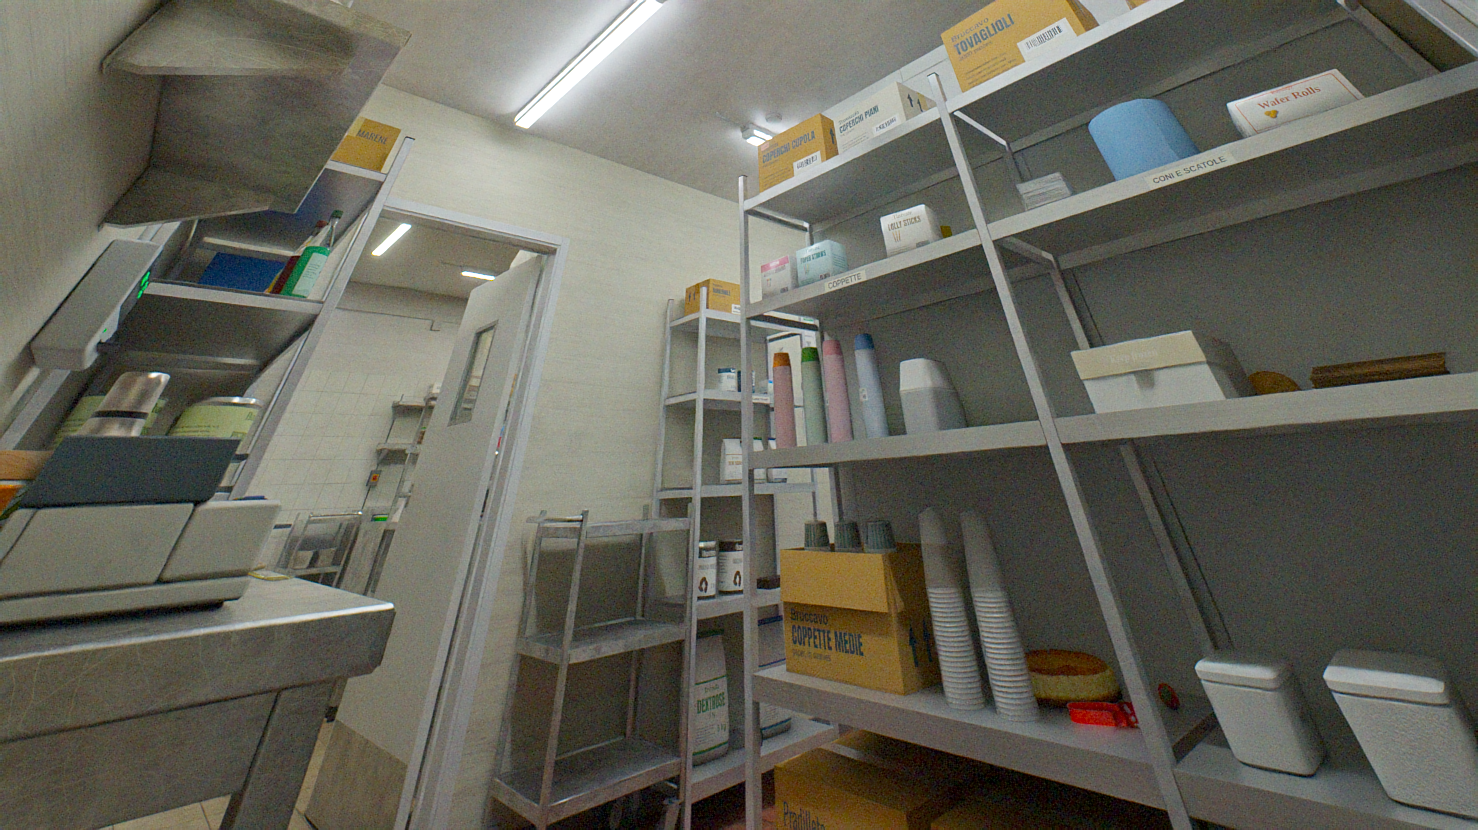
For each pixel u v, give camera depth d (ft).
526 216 10.222
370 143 6.118
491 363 9.709
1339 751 2.782
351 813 6.675
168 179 3.333
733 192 13.718
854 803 3.637
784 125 11.299
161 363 6.264
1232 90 4.987
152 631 1.316
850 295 6.183
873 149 5.994
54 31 1.580
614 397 9.570
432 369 22.273
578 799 5.796
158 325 5.404
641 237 11.694
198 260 6.988
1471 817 2.205
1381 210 3.979
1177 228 4.754
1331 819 2.332
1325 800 2.379
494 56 9.224
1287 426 3.788
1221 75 5.105
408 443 20.462
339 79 2.687
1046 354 5.132
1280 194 4.358
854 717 3.759
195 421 4.260
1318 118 3.383
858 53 9.519
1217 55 5.098
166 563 1.594
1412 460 3.409
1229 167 3.626
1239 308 4.300
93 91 2.037
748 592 4.732
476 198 9.773
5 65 1.458
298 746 1.356
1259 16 4.682
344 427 19.619
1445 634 3.075
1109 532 4.271
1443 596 3.130
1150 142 4.178
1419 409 2.634
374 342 21.477
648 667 7.900
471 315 11.422
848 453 4.639
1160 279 4.752
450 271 21.569
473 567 7.441
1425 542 3.249
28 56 1.531
